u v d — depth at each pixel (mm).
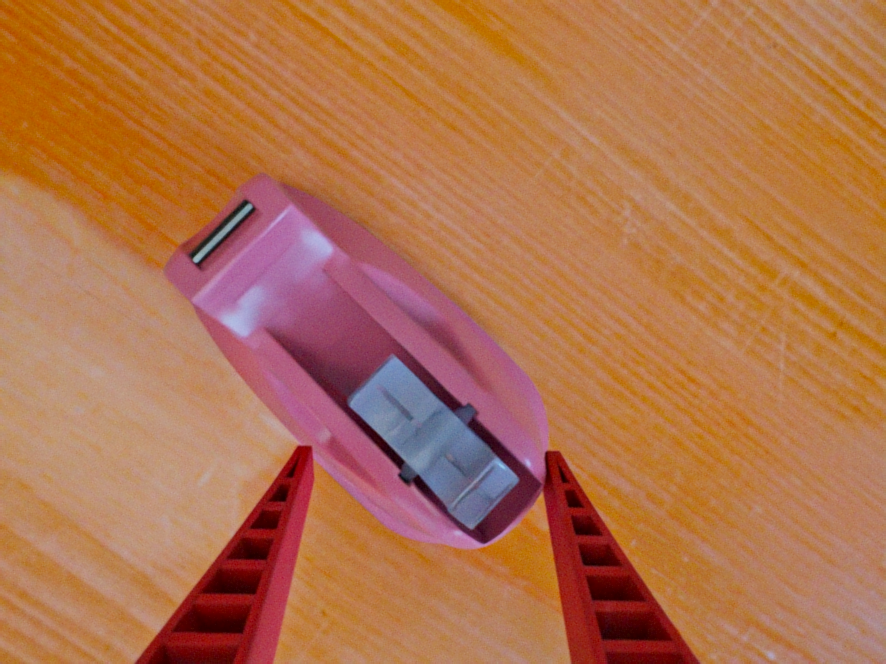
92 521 213
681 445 231
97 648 214
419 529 179
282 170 217
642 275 228
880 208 236
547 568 227
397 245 220
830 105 233
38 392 211
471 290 223
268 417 217
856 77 234
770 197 232
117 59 211
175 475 215
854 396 236
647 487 230
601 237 227
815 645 236
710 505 232
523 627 227
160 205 213
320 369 193
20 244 209
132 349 213
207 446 216
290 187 206
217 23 214
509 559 226
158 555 215
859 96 234
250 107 215
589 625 140
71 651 213
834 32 233
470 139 222
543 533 227
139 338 213
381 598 222
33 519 211
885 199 236
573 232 226
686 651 135
